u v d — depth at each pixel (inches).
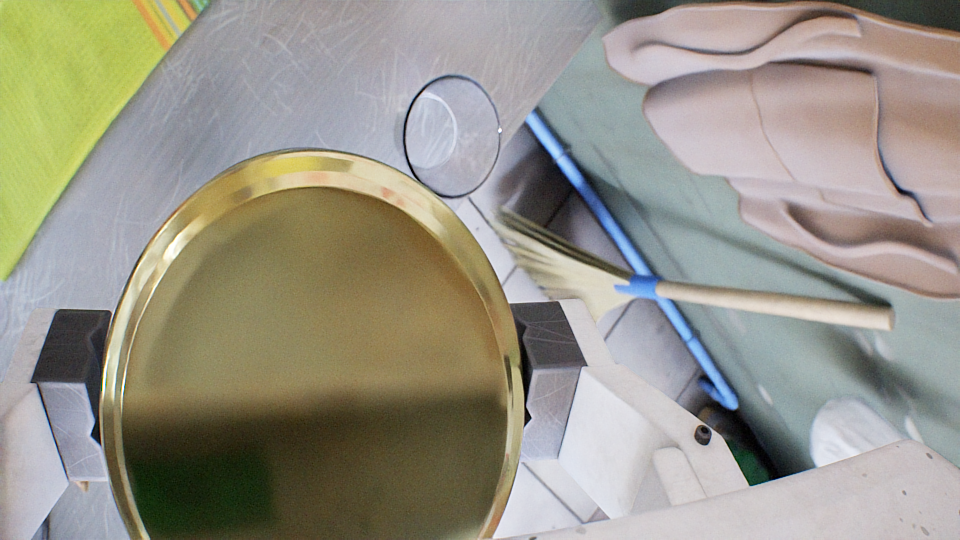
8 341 17.25
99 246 17.94
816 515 2.69
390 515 3.51
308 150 3.27
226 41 18.29
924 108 15.03
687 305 55.46
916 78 14.81
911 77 14.98
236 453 3.16
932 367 25.41
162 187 18.36
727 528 2.61
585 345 4.01
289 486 3.28
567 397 3.97
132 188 18.04
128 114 17.65
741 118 23.98
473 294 3.58
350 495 3.41
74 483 18.64
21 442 2.80
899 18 15.04
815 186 23.92
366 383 3.40
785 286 34.89
